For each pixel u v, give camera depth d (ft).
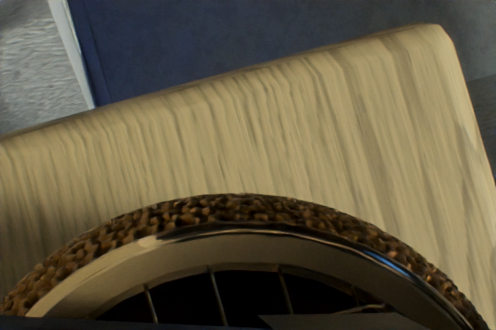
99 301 0.451
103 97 3.228
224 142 0.642
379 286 0.460
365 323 0.356
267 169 0.643
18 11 0.824
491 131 3.615
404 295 0.461
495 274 0.649
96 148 0.636
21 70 1.060
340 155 0.646
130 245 0.458
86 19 3.240
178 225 0.464
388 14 3.603
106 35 3.527
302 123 0.646
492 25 3.628
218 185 0.640
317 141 0.646
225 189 0.640
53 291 0.454
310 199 0.643
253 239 0.457
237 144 0.642
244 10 3.566
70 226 0.632
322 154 0.646
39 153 0.633
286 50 3.569
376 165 0.648
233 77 0.649
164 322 0.566
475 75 3.619
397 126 0.650
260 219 0.467
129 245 0.458
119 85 3.520
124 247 0.458
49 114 1.409
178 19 3.548
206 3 3.558
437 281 0.478
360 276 0.460
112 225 0.485
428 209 0.649
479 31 3.623
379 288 0.460
